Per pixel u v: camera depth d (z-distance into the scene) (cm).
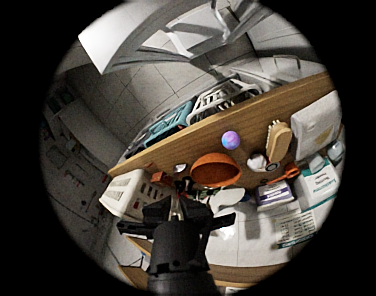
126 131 146.7
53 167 72.2
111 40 7.1
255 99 15.3
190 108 56.5
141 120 127.6
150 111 116.4
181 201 15.7
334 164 14.8
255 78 29.0
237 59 65.8
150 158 30.6
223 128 19.3
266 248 21.4
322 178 15.0
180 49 57.2
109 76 85.1
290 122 15.0
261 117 16.1
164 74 84.7
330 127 8.7
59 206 58.6
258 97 15.2
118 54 9.5
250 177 30.5
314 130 10.6
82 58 40.0
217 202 25.2
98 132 130.2
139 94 101.7
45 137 57.9
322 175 15.5
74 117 93.2
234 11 33.7
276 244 20.0
